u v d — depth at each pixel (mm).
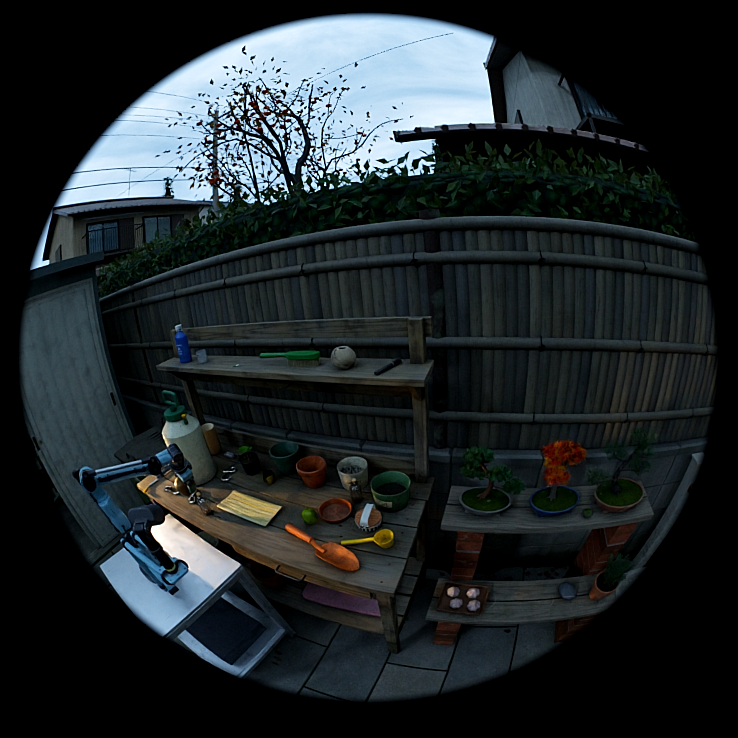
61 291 1272
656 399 886
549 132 1923
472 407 1203
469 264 1034
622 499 730
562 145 2363
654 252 731
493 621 772
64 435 1299
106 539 1430
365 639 1056
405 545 826
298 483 1163
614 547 738
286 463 1188
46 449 1117
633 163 2025
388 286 1158
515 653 791
